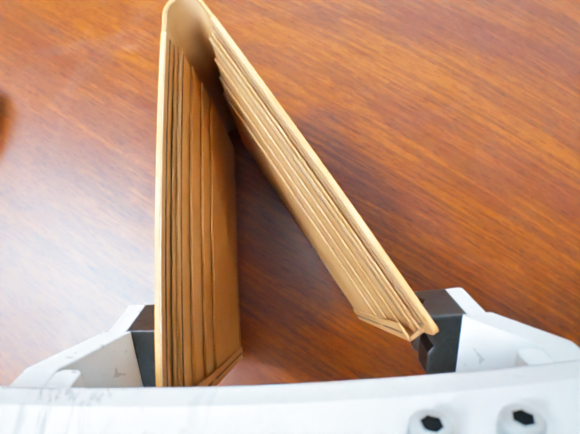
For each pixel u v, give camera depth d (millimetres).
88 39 206
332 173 186
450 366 95
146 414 52
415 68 195
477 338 87
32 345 175
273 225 182
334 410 52
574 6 200
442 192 182
